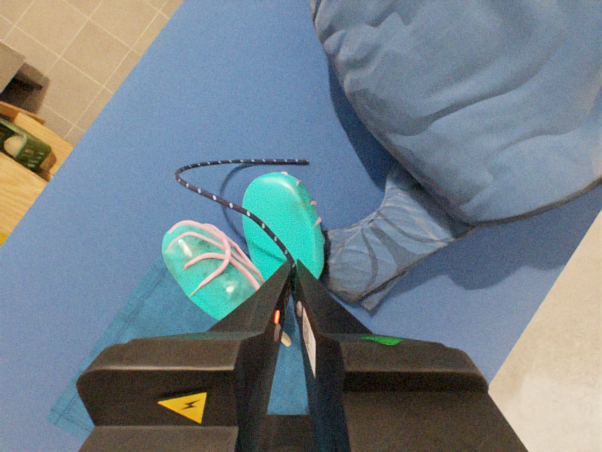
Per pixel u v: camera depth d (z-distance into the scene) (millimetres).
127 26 995
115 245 170
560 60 96
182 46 171
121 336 170
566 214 204
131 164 169
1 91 866
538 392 220
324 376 62
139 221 171
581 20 90
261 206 145
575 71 96
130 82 168
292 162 178
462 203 123
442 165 120
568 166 103
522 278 201
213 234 145
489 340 200
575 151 104
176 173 122
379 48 115
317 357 69
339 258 165
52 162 890
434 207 155
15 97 961
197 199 174
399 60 113
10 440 166
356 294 168
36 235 164
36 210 164
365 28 115
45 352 167
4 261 163
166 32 169
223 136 175
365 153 186
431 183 131
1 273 163
